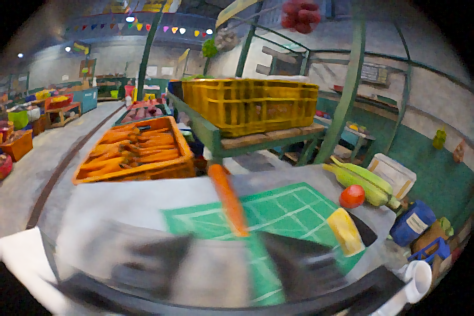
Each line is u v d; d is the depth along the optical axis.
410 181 0.780
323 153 0.515
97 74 4.486
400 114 1.038
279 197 0.268
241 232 0.169
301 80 1.677
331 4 1.072
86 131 2.000
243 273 0.119
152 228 0.164
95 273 0.074
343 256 0.142
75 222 0.124
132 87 5.320
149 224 0.169
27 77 1.555
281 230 0.193
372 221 0.216
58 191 0.781
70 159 1.221
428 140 0.758
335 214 0.205
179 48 5.410
